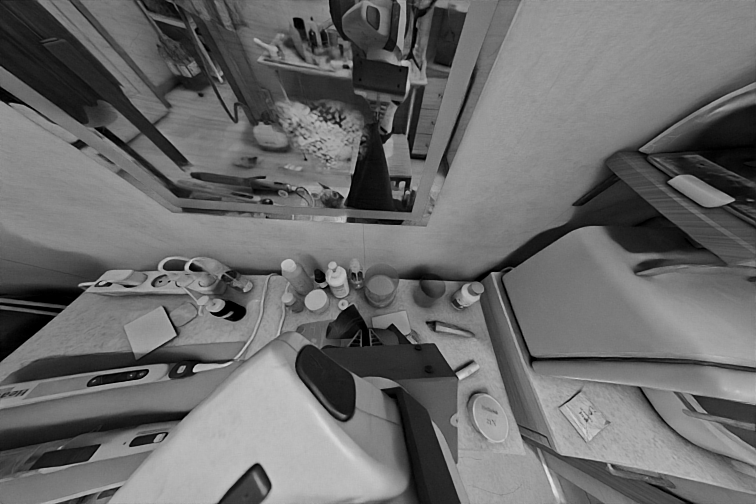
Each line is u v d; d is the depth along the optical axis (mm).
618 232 373
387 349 161
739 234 246
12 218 488
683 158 315
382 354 155
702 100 289
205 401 74
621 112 289
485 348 554
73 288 817
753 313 307
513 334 523
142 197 421
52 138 334
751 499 527
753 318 303
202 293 571
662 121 304
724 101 276
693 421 429
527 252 595
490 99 265
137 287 544
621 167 325
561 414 446
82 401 463
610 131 308
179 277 532
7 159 370
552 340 424
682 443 450
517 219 467
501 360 570
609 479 720
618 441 437
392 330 551
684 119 297
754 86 264
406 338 544
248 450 68
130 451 401
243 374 73
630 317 314
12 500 409
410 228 496
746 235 246
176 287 548
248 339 526
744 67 269
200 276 533
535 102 271
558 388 469
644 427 454
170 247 578
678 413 442
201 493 68
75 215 473
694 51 251
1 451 407
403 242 551
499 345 579
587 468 774
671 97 282
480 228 496
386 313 584
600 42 234
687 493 595
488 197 407
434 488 66
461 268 691
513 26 218
